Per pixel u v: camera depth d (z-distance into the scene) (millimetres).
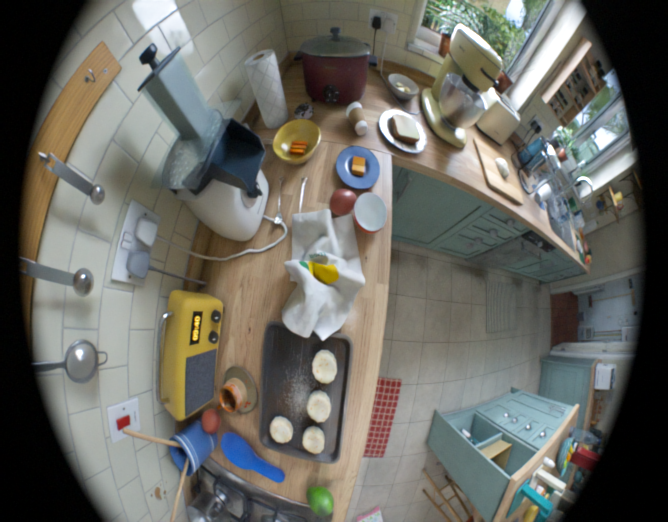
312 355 340
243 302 371
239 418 291
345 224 409
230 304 369
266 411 300
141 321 181
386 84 592
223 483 204
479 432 648
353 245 403
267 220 425
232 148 241
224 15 207
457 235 874
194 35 163
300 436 286
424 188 632
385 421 981
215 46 237
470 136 535
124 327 135
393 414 993
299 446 278
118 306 126
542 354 891
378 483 804
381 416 995
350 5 394
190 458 154
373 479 822
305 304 301
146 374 170
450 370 1056
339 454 262
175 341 200
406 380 1069
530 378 850
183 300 226
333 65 396
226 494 198
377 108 544
